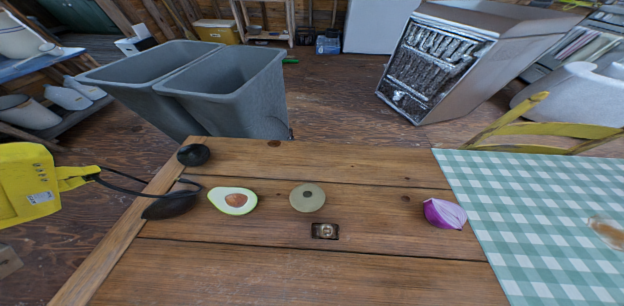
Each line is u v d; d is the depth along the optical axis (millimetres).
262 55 809
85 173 284
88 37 3245
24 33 1184
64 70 1557
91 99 1587
